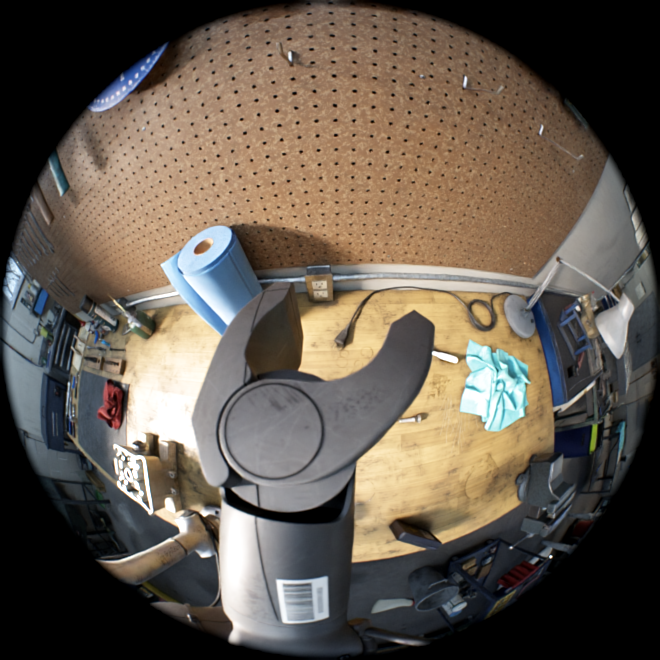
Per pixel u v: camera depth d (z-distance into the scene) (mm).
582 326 334
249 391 76
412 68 79
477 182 237
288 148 216
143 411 428
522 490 268
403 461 387
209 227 332
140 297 533
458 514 299
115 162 113
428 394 450
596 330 260
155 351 515
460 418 417
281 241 393
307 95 137
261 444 62
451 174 238
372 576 662
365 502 348
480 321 526
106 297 453
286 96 135
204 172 223
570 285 468
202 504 327
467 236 362
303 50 63
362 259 451
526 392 419
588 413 418
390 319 537
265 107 147
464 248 397
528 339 491
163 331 544
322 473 56
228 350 89
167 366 493
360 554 276
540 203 217
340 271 522
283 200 305
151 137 118
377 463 390
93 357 467
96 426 367
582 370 367
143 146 124
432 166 233
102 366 481
